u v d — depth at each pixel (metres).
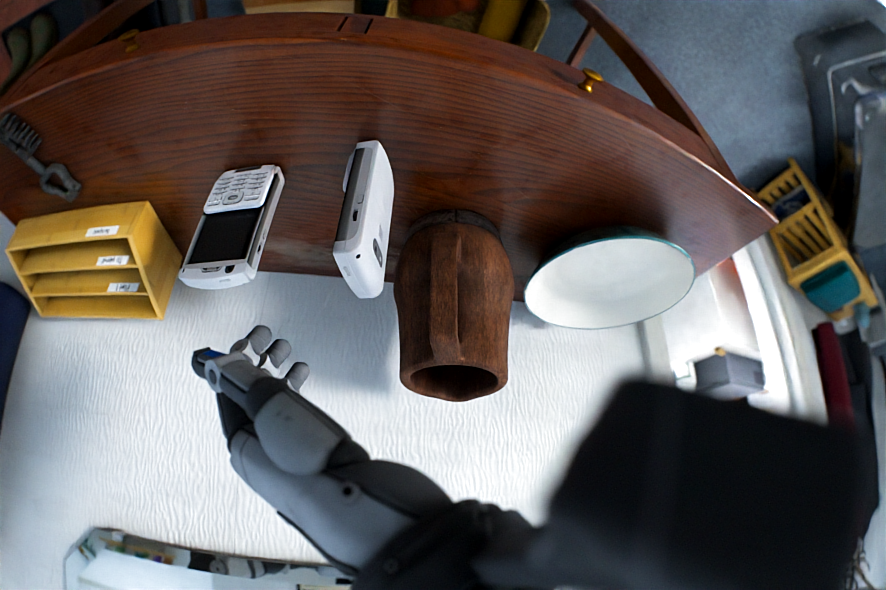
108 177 0.242
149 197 0.286
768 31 0.310
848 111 0.258
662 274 0.380
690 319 1.330
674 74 0.607
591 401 0.515
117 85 0.150
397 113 0.229
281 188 0.285
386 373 0.461
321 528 0.096
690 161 0.225
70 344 0.374
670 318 1.458
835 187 0.555
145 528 0.348
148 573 0.322
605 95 0.248
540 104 0.209
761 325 0.875
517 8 0.501
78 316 0.347
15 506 0.293
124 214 0.280
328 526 0.094
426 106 0.222
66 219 0.263
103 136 0.192
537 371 0.507
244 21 0.189
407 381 0.347
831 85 0.259
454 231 0.320
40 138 0.158
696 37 0.460
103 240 0.305
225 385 0.124
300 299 0.463
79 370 0.370
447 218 0.331
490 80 0.194
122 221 0.278
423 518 0.090
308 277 0.473
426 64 0.185
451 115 0.229
